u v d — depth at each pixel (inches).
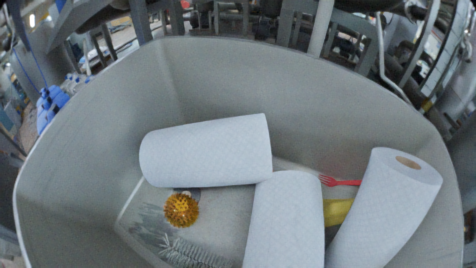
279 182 8.56
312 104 9.04
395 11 25.00
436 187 2.32
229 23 117.50
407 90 30.14
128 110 9.62
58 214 4.30
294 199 7.53
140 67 9.19
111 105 8.01
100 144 7.91
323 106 8.75
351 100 7.45
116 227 9.86
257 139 8.47
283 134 12.21
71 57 20.30
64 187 5.21
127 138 10.30
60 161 4.90
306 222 6.61
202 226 10.94
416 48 16.76
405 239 3.30
